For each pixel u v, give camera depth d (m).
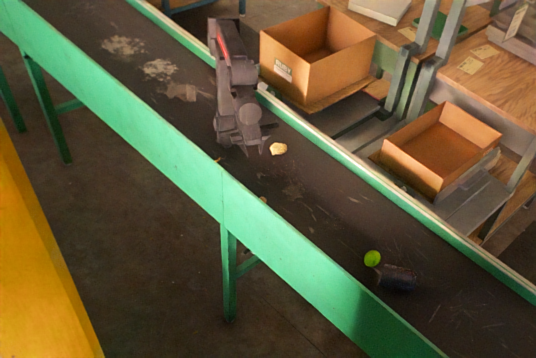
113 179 2.692
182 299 2.308
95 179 2.673
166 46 2.123
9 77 3.055
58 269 0.464
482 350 1.442
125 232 2.491
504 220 2.670
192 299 2.315
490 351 1.444
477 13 2.627
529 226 2.965
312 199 1.710
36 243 0.425
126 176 2.720
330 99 2.246
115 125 1.966
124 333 2.165
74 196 2.581
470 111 2.263
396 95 2.396
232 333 2.239
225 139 1.776
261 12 4.005
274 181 1.735
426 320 1.475
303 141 1.891
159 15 2.192
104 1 2.250
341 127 2.304
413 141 2.139
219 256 2.488
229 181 1.585
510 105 2.147
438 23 2.459
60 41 1.898
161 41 2.139
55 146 2.773
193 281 2.376
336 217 1.676
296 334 2.285
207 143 1.800
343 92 2.294
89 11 2.184
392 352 1.449
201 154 1.619
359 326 1.500
